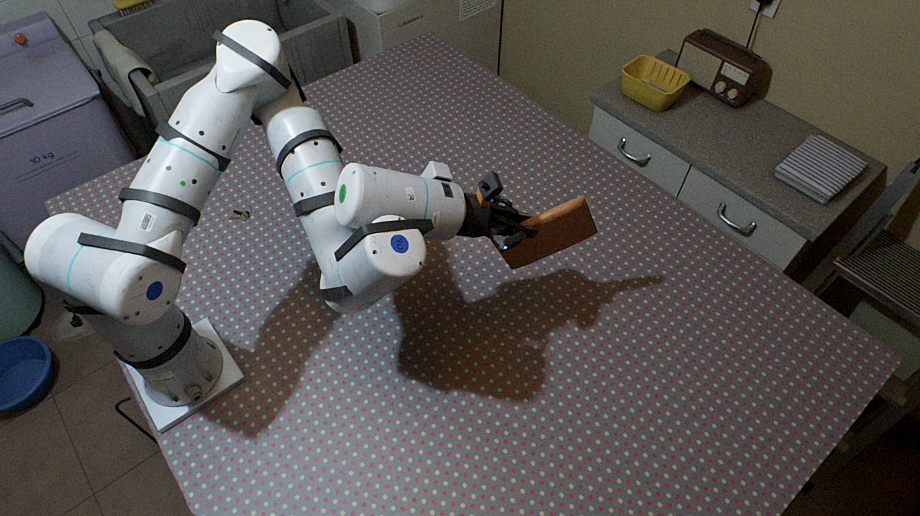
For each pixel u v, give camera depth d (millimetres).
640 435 1066
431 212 870
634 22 1914
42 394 1989
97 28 1968
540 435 1067
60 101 1642
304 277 1295
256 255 1335
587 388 1126
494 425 1079
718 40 1645
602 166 1523
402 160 1538
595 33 2071
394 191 834
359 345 1186
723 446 1052
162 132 834
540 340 1193
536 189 1469
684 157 1555
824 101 1560
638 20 1897
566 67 2278
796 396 1113
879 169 1502
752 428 1073
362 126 1627
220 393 1108
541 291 1271
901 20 1318
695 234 1374
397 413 1094
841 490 1807
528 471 1025
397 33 2076
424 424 1080
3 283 1998
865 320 1813
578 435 1067
